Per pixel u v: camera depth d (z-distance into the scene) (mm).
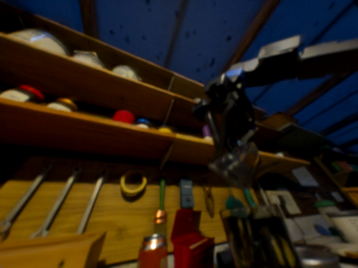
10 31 588
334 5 913
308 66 184
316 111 1840
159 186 521
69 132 377
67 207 367
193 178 618
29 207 336
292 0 870
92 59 587
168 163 629
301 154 1521
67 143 425
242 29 972
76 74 510
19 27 579
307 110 1803
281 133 1013
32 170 385
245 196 689
